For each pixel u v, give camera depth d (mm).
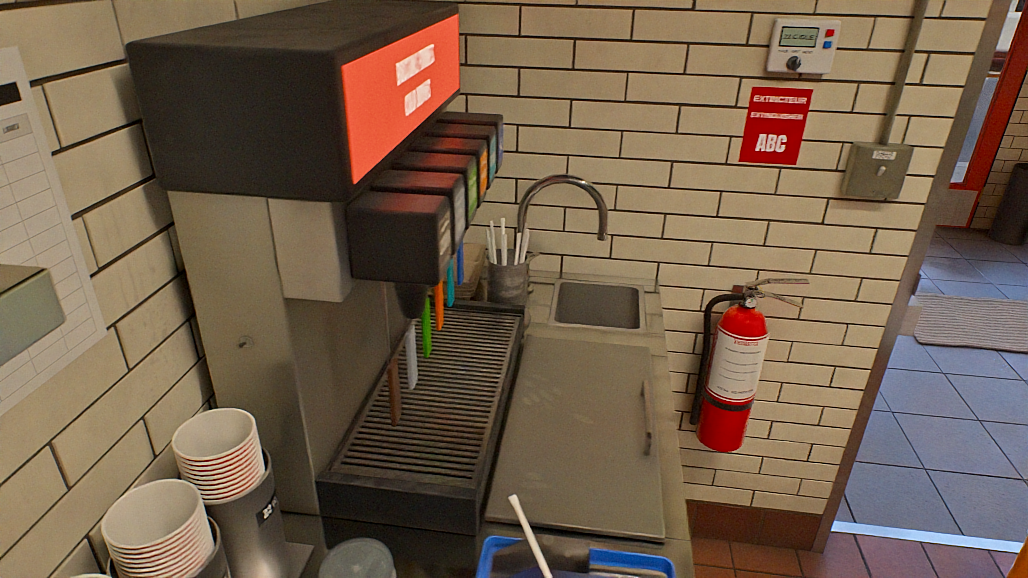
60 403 668
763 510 1998
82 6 654
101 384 723
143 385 792
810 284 1641
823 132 1472
